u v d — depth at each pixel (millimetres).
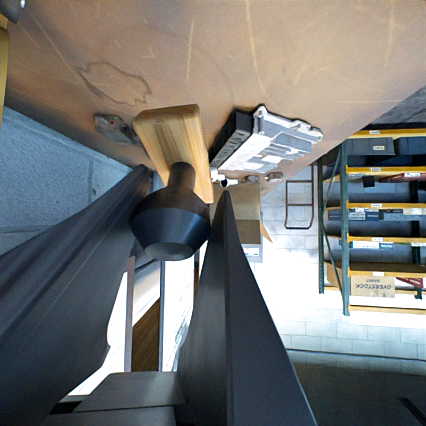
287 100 224
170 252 57
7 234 256
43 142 303
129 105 238
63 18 134
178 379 81
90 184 408
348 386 1874
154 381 77
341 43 150
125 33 144
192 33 144
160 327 251
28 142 281
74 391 112
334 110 243
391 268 1665
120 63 173
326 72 180
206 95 216
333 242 1955
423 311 1430
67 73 186
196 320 66
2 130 249
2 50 121
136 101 229
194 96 218
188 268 410
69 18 134
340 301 1920
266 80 192
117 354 155
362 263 1841
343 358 1891
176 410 56
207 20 134
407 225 1893
